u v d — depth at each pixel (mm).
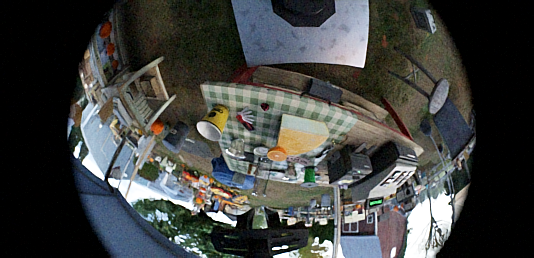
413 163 321
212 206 8569
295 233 126
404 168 320
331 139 441
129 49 534
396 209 1593
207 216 8457
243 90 334
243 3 221
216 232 117
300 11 190
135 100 573
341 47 294
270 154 407
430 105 250
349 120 352
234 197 6585
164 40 669
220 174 1218
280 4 217
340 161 468
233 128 479
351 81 893
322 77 940
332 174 505
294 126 350
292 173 611
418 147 364
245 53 373
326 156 541
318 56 344
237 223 150
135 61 750
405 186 488
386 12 258
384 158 394
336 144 454
